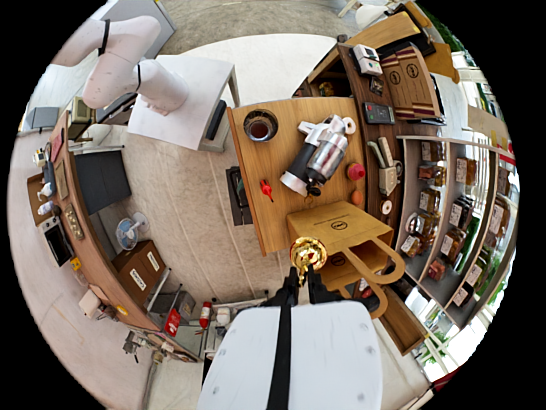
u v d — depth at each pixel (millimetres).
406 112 352
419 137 325
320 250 216
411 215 507
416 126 427
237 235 1354
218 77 445
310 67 940
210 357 912
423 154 414
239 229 1338
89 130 837
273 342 67
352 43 591
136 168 1078
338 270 389
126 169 1065
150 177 1120
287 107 418
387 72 331
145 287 987
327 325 71
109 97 167
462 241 245
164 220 1252
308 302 1770
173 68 402
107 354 447
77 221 467
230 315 1546
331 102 417
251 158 460
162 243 1325
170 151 1074
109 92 156
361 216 393
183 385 770
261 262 1470
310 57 904
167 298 1469
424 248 483
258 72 940
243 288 1570
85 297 541
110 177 866
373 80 348
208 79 444
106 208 1144
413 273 450
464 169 195
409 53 174
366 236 307
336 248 303
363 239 301
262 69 933
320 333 66
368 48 268
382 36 348
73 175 442
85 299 529
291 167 421
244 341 71
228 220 1302
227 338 76
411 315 441
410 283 547
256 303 1494
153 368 868
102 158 765
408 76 250
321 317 80
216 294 1581
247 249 1409
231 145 1118
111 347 567
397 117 409
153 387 585
